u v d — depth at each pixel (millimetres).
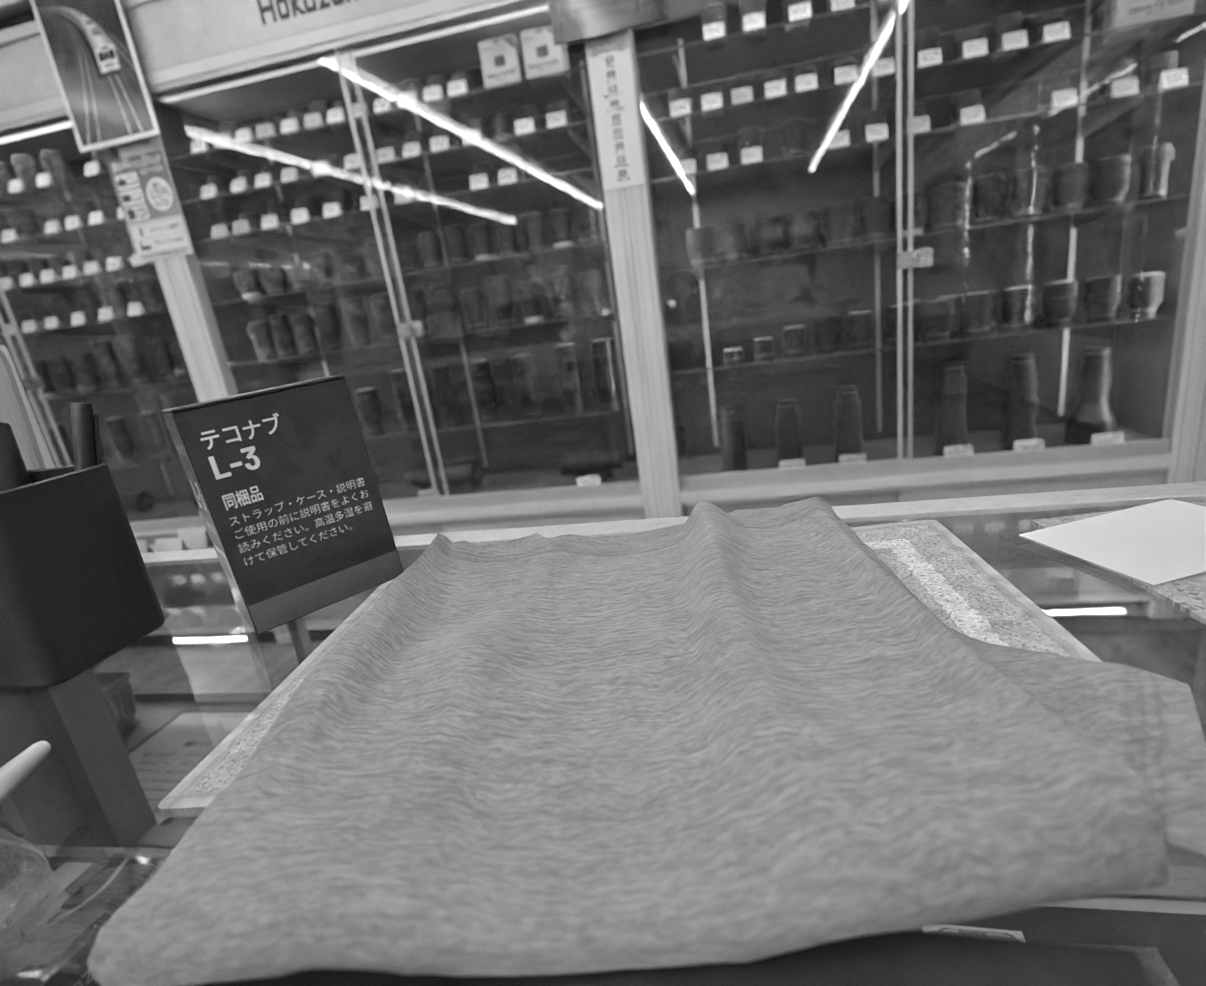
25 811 610
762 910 153
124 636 382
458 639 287
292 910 162
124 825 678
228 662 2449
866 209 1789
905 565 342
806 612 286
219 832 193
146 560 550
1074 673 235
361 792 206
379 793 204
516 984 156
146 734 1165
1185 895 484
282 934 159
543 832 194
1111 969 142
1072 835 153
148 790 1003
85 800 658
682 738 223
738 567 331
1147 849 153
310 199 2074
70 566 355
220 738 1114
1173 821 175
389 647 292
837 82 1683
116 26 1878
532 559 395
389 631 300
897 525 396
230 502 357
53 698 620
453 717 237
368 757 224
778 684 228
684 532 404
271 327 2216
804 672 241
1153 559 313
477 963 155
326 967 157
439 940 156
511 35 1797
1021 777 167
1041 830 154
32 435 533
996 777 169
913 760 180
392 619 309
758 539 378
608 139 1761
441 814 196
